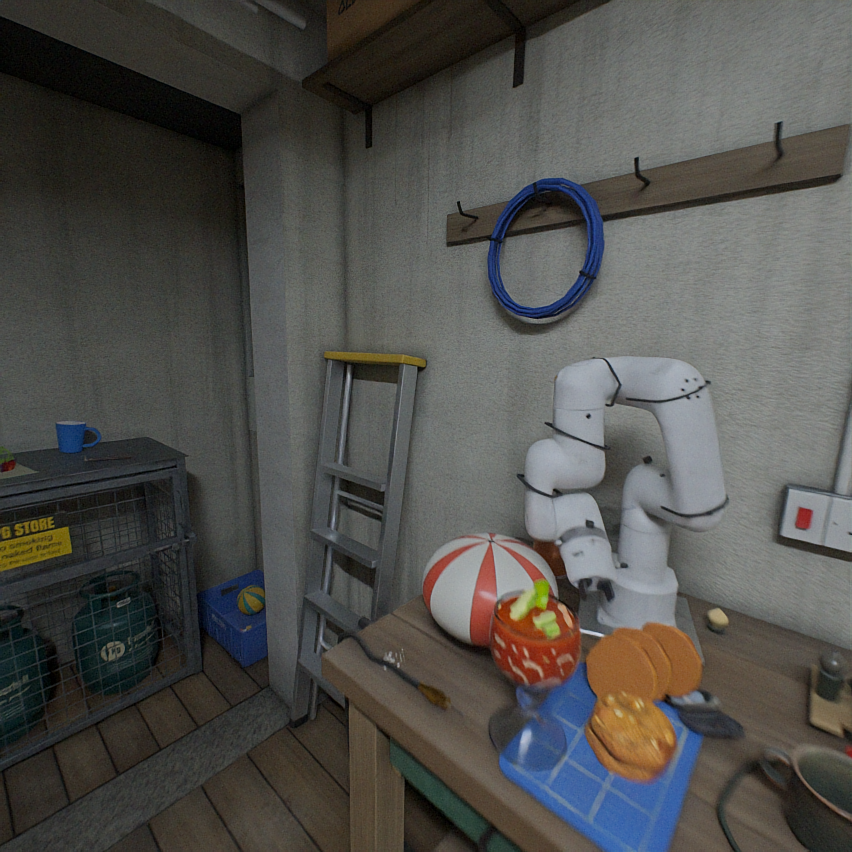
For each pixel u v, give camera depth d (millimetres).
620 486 967
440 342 1255
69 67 1470
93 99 1650
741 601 841
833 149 671
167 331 1971
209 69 1157
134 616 1695
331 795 1333
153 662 1845
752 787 503
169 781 1363
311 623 1544
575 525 694
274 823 1253
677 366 602
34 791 1326
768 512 796
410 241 1284
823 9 674
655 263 868
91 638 1617
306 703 1577
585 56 907
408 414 1273
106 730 1537
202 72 1171
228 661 1880
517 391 1109
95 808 1281
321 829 1240
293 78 1270
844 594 741
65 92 1605
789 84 709
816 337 725
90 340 1769
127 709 1626
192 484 2144
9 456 1586
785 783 472
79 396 1768
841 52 667
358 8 1068
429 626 777
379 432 1478
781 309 750
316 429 1496
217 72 1169
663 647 615
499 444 1164
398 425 1248
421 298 1282
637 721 513
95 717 1527
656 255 865
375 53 1078
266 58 1206
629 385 657
